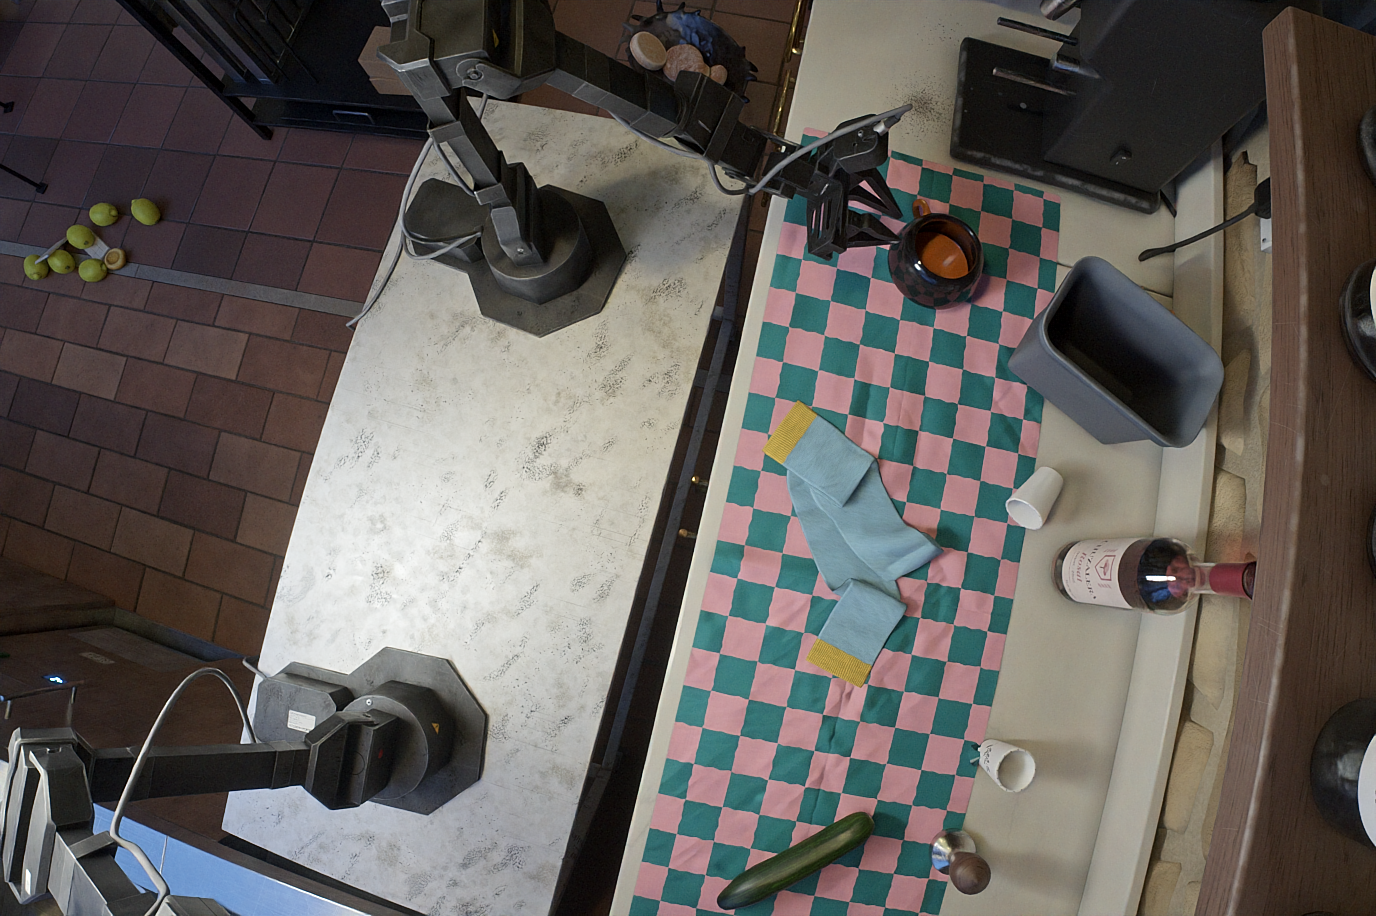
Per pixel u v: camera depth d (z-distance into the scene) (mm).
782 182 648
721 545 751
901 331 783
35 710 953
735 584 747
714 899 696
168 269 1831
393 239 879
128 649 1493
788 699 728
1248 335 670
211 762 529
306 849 765
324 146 1869
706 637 740
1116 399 626
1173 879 588
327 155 1864
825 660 730
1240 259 685
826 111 830
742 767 718
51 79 1972
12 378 1802
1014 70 802
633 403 835
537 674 792
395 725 704
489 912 750
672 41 1653
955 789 706
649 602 1452
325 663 800
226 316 1799
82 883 328
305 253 1818
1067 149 738
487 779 775
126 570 1700
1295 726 295
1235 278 690
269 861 900
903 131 823
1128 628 725
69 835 355
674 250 863
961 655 728
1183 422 634
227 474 1730
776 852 703
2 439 1773
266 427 1745
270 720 738
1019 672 723
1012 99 795
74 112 1943
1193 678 642
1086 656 723
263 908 751
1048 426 763
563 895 927
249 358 1777
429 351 854
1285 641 303
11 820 379
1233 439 660
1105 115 661
